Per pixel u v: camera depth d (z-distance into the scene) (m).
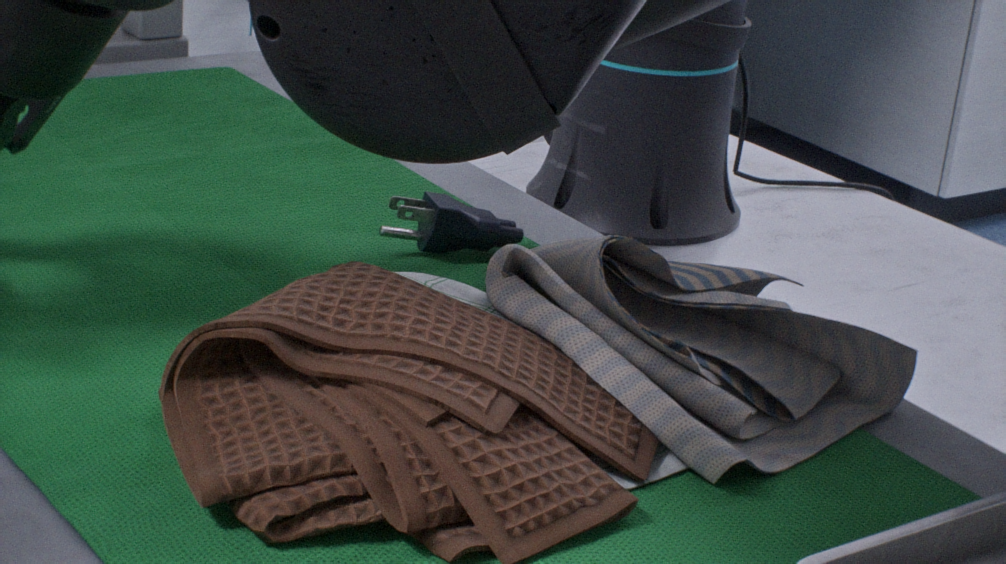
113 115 0.981
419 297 0.666
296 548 0.583
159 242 0.815
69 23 0.647
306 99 0.504
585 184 1.288
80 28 0.652
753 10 3.887
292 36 0.492
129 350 0.708
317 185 0.906
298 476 0.591
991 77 3.485
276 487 0.592
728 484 0.652
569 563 0.590
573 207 1.292
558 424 0.635
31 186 0.866
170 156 0.923
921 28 3.517
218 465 0.598
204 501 0.584
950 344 1.160
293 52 0.495
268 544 0.583
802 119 3.817
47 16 0.642
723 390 0.676
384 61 0.494
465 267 0.822
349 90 0.500
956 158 3.512
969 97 3.468
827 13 3.713
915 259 1.301
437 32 0.481
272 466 0.591
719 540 0.613
